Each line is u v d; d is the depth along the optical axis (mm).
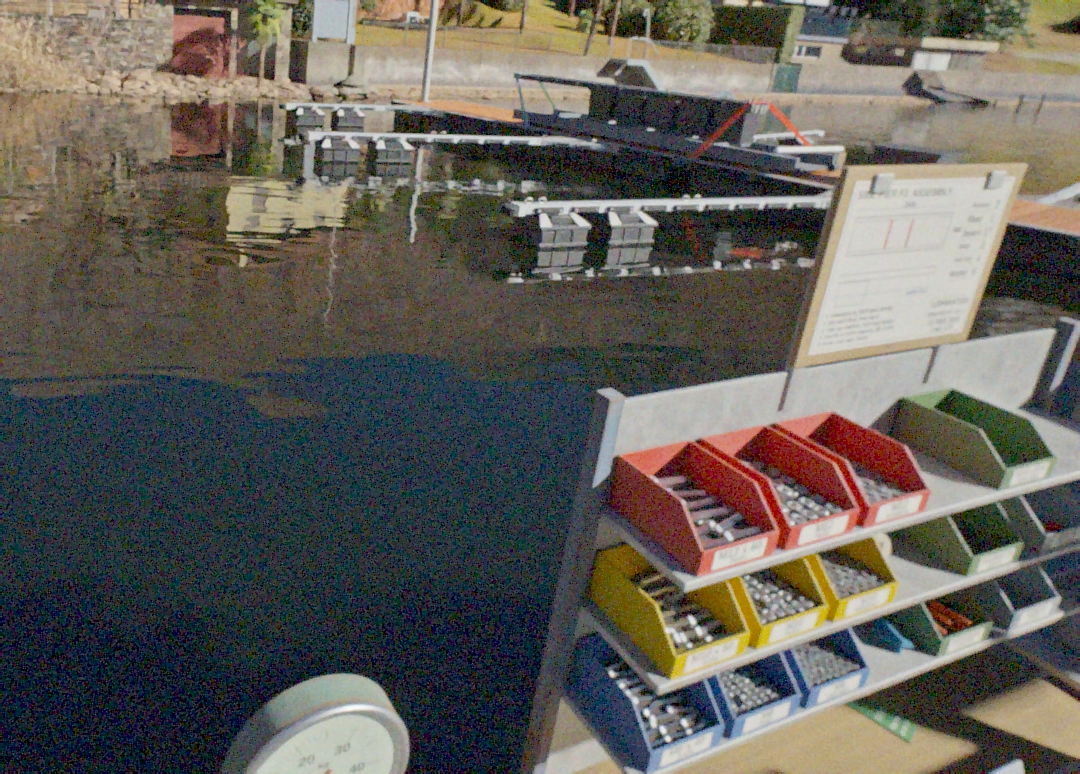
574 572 1156
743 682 1252
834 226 1147
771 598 1177
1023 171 1292
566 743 1316
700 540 1047
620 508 1133
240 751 1012
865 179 1142
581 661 1228
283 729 994
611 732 1171
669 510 1046
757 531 1065
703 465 1162
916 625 1388
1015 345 1492
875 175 1146
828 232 1153
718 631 1131
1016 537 1362
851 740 1456
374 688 1085
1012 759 1449
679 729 1156
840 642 1320
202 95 24651
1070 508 1460
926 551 1366
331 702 1020
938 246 1264
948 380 1439
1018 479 1274
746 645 1106
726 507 1111
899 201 1188
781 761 1402
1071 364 1603
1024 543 1411
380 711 1040
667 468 1184
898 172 1167
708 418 1197
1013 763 1240
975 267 1324
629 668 1262
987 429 1392
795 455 1200
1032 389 1570
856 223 1164
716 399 1191
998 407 1375
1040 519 1492
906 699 1558
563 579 1180
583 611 1183
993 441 1385
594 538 1149
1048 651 1706
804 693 1235
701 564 1002
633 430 1137
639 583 1213
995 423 1380
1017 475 1268
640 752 1116
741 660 1106
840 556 1311
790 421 1272
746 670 1271
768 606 1153
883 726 1490
